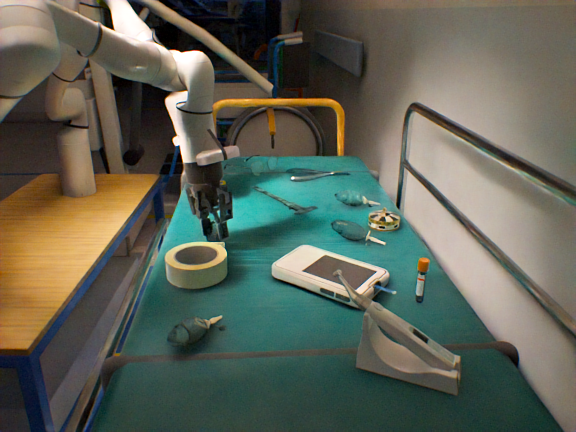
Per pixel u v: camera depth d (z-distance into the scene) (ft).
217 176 3.206
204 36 6.743
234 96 9.301
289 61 11.584
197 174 3.158
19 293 3.396
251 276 2.978
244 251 3.288
